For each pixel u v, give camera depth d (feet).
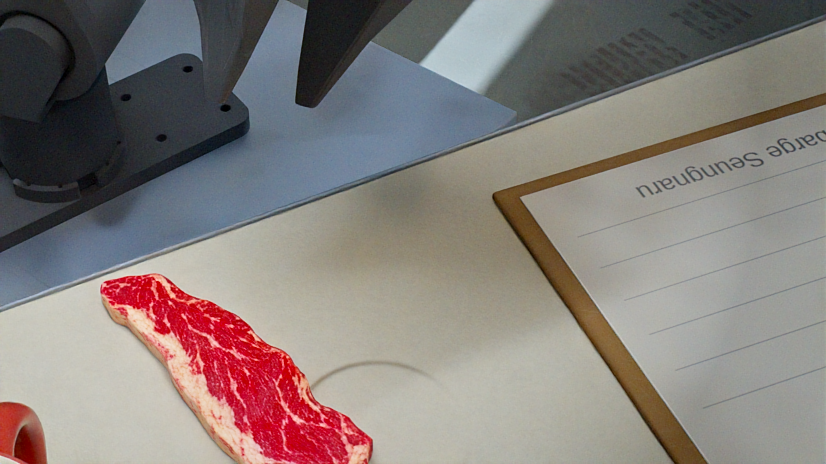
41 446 1.441
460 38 5.867
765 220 1.783
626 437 1.582
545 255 1.778
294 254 1.836
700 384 1.607
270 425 1.603
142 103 2.398
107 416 1.670
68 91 2.031
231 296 1.792
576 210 1.826
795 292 1.693
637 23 5.833
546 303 1.736
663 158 1.882
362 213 1.880
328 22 1.617
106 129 2.220
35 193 2.226
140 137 2.334
